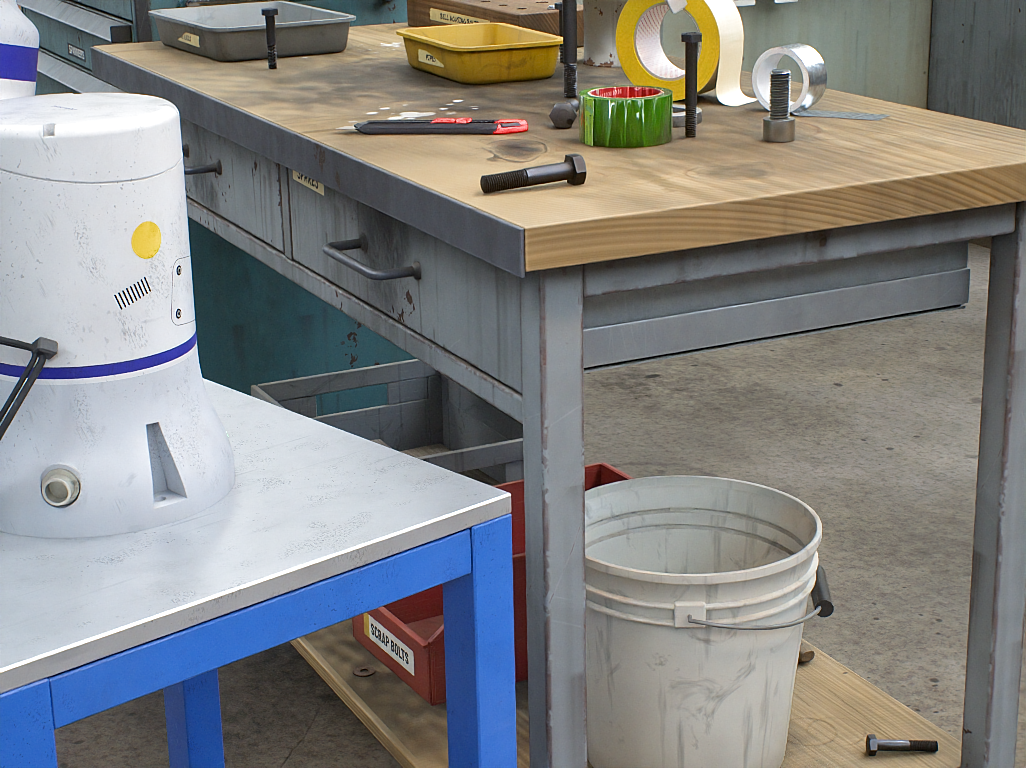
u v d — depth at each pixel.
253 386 2.612
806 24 4.837
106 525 1.296
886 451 3.449
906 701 2.506
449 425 2.748
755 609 1.773
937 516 3.137
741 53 1.977
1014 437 1.756
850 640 2.688
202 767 1.758
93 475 1.291
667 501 1.992
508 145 1.751
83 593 1.204
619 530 1.981
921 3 4.984
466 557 1.346
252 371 2.895
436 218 1.560
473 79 2.116
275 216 2.058
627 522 1.985
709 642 1.774
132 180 1.263
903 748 1.921
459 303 1.641
